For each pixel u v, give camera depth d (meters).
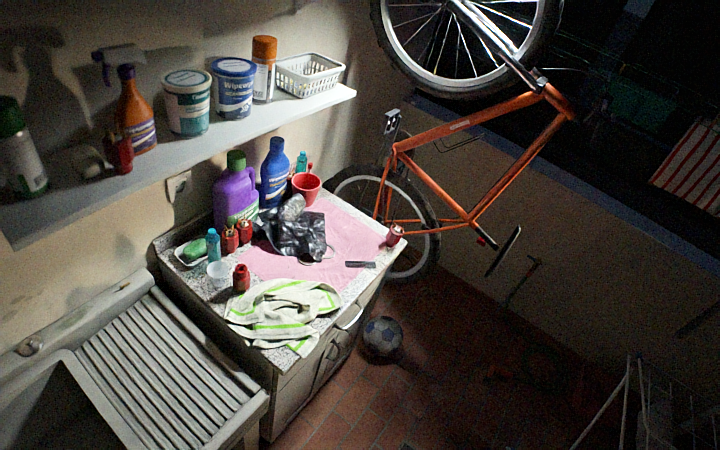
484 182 1.987
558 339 2.154
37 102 0.596
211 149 0.778
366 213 1.835
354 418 1.685
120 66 0.601
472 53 5.154
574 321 2.028
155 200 0.980
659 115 1.238
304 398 1.526
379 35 1.277
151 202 0.971
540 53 1.001
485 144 1.872
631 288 1.730
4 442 0.786
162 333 0.977
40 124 0.620
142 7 0.665
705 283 1.487
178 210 1.079
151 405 0.848
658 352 1.778
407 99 2.069
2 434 0.771
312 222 1.301
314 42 1.173
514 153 1.851
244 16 0.888
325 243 1.231
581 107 4.545
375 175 1.604
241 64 0.838
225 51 0.904
